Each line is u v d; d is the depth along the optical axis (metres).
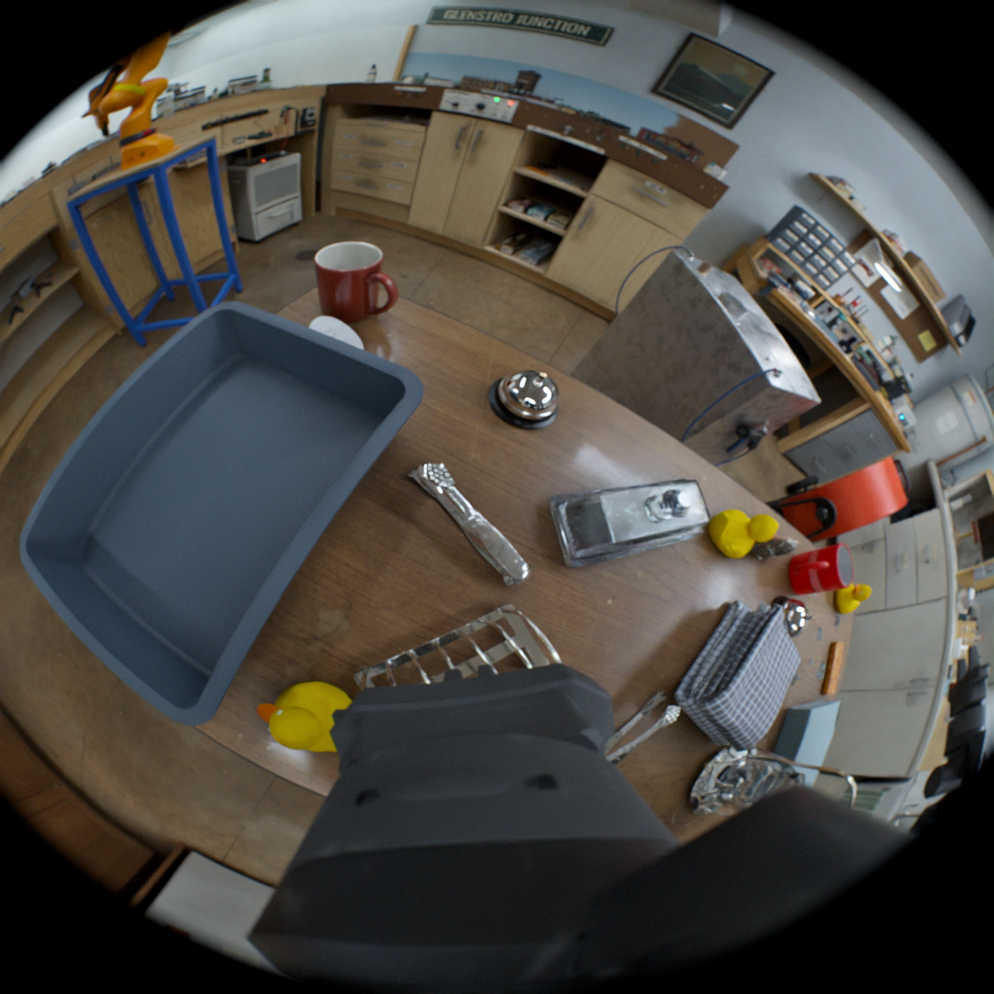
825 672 0.378
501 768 0.054
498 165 1.102
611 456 0.418
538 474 0.383
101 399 0.919
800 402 0.528
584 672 0.309
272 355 0.331
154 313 1.120
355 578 0.299
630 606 0.348
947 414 0.833
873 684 0.735
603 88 0.756
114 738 0.488
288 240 1.487
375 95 0.783
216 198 0.741
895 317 0.943
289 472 0.316
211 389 0.325
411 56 0.717
